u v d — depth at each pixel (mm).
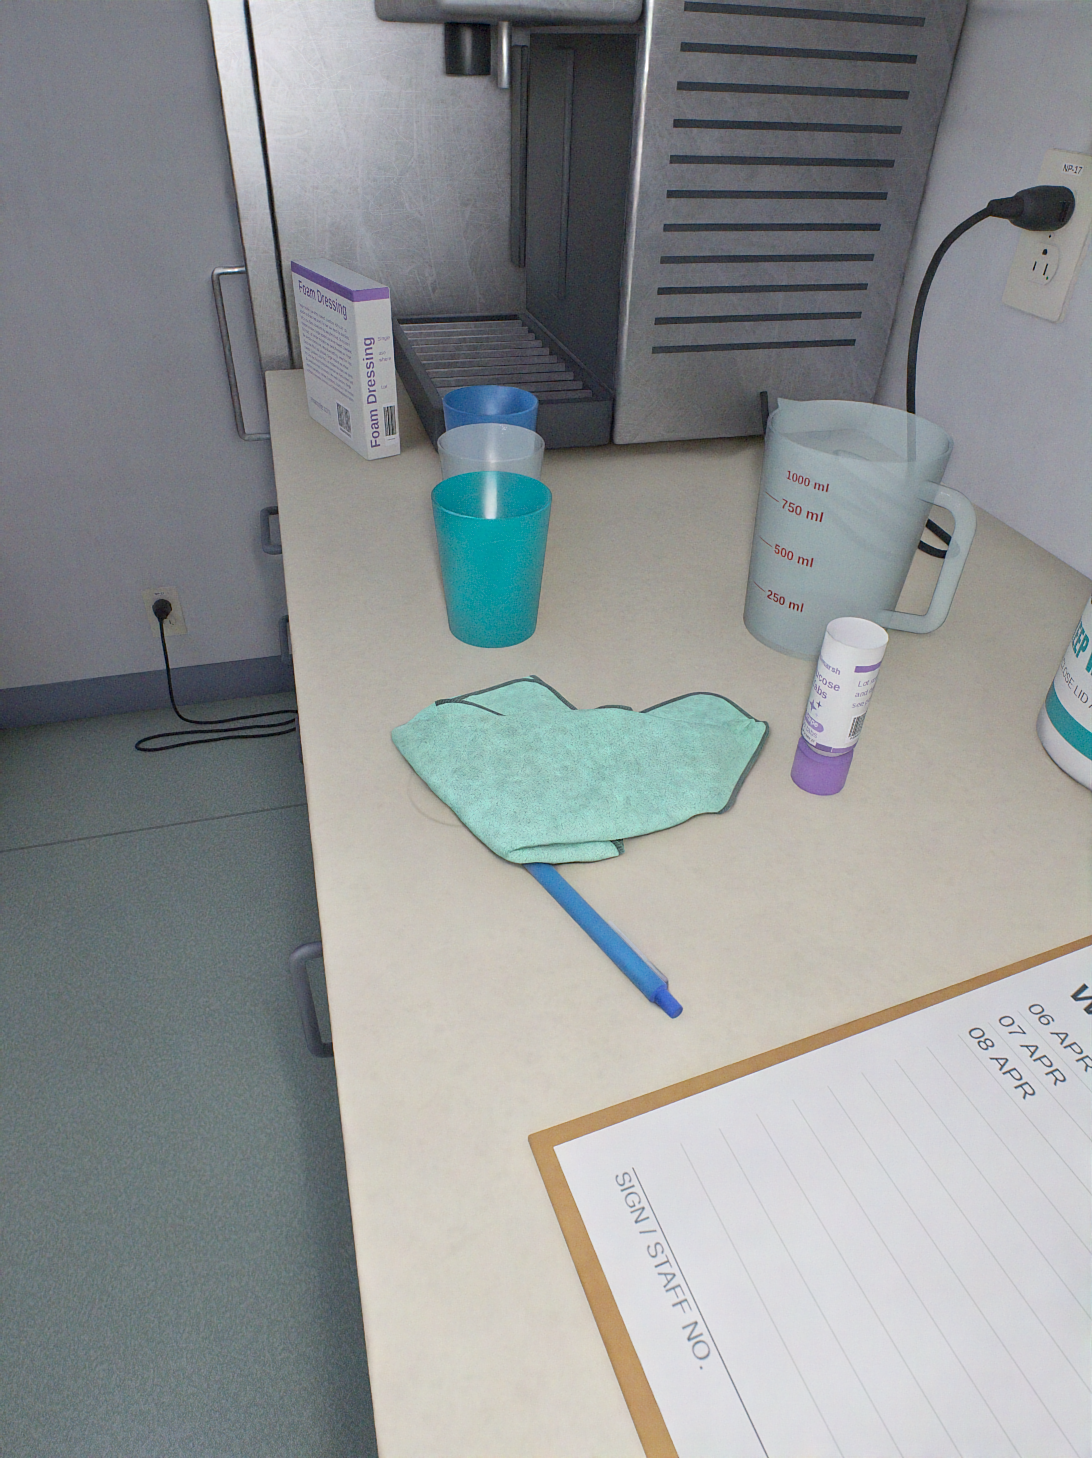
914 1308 287
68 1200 1164
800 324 840
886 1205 313
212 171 1460
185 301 1560
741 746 505
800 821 475
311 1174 1205
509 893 429
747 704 558
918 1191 317
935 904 432
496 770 456
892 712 556
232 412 1691
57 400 1596
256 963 1476
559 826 426
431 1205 312
